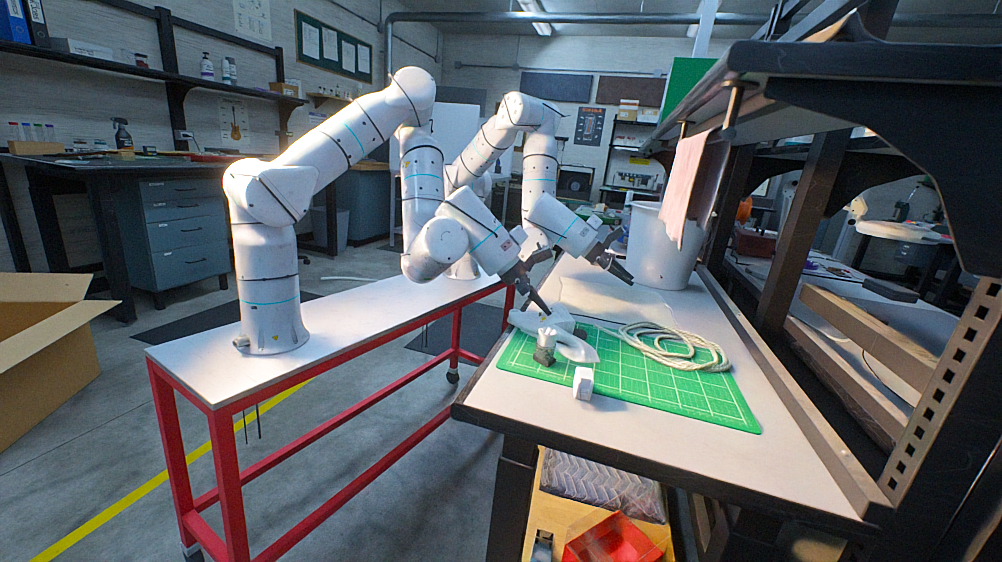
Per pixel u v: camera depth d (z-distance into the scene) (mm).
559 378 716
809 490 520
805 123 714
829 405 908
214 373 807
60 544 1093
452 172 1355
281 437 1552
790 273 1053
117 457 1386
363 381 1961
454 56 6401
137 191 2215
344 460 1474
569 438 575
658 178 5937
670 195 741
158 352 858
